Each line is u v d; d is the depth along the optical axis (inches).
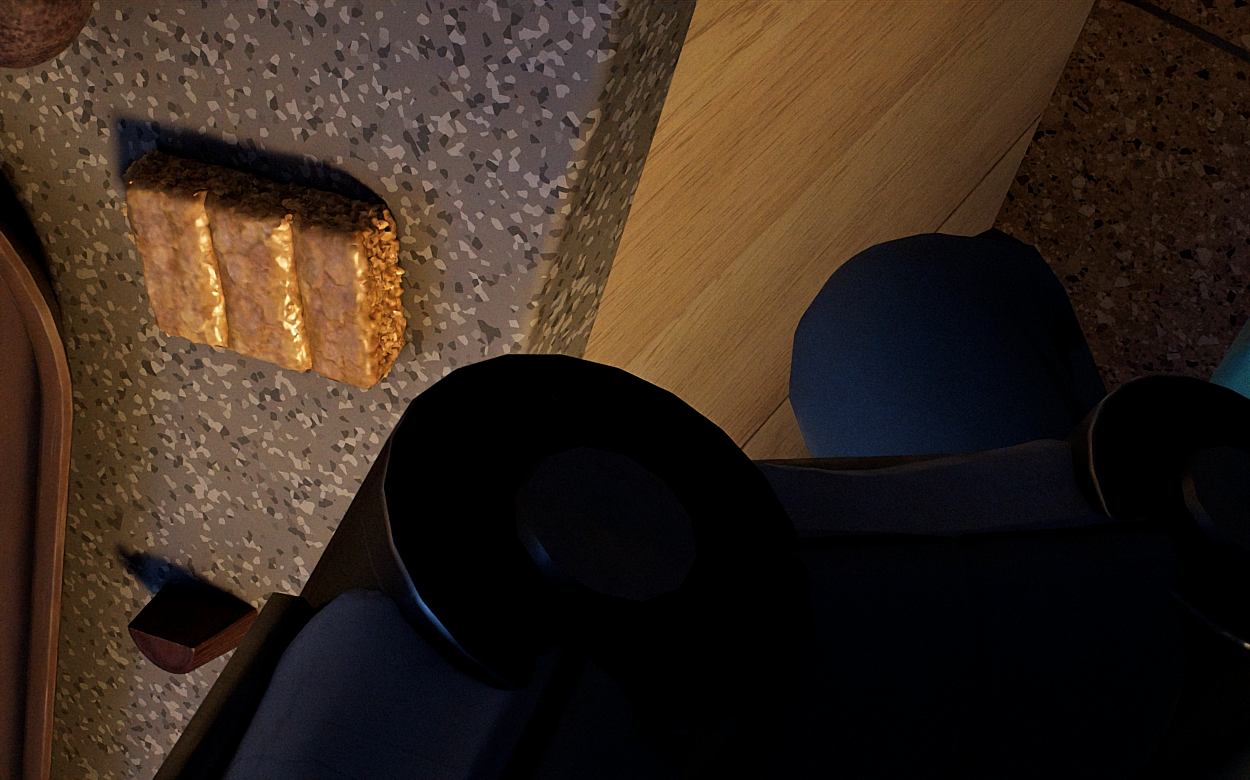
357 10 17.91
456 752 2.54
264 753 2.54
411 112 18.16
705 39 24.42
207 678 23.39
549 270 18.36
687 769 2.76
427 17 17.59
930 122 38.26
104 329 21.43
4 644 24.73
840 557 2.95
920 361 4.64
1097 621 3.14
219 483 21.71
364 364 18.98
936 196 42.66
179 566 22.68
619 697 2.64
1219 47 52.92
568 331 19.71
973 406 4.57
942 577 3.02
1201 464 3.39
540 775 2.50
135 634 22.35
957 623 3.01
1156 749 3.40
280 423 20.83
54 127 20.37
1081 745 3.18
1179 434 3.45
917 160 39.03
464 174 18.20
